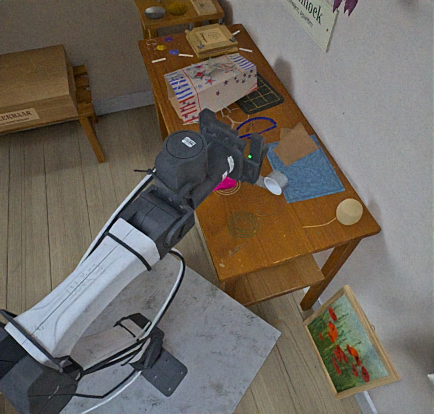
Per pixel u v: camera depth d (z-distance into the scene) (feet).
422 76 2.350
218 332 2.577
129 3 6.254
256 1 4.569
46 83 5.750
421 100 2.411
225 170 1.709
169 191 1.507
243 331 2.583
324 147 3.794
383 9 2.525
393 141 2.785
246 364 2.455
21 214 6.382
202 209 3.321
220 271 2.962
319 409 4.661
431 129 2.394
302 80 3.944
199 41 4.738
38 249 5.980
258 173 1.934
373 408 4.345
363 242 3.606
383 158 2.956
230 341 2.542
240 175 1.838
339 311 4.356
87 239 6.097
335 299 4.345
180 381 2.362
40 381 1.144
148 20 5.264
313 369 4.939
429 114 2.377
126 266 1.375
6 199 6.570
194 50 4.781
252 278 4.249
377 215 3.250
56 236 6.127
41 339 1.192
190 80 3.952
